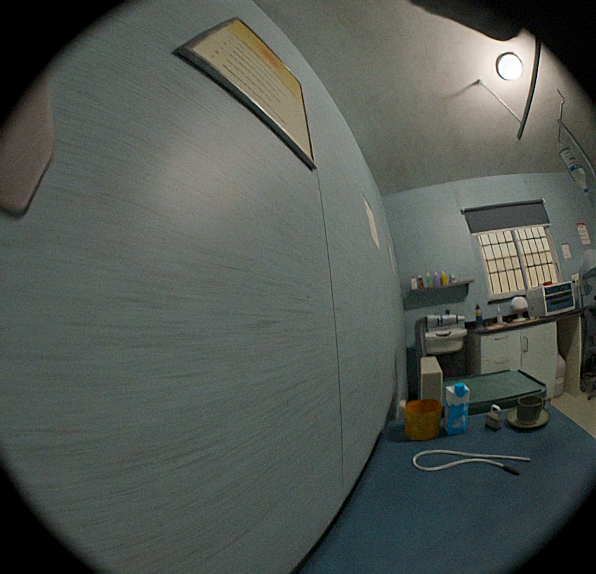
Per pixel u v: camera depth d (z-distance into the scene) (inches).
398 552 4.21
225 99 6.34
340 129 34.14
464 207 73.38
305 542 6.09
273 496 5.66
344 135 36.55
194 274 5.15
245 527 4.01
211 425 4.65
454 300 75.03
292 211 10.43
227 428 5.07
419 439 16.36
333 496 9.70
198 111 5.11
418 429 16.70
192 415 4.26
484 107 30.45
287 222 9.82
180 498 2.95
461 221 74.39
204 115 5.39
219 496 3.91
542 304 40.59
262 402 6.57
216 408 4.96
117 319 3.17
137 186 3.61
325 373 11.02
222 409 5.12
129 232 3.53
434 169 70.16
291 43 21.98
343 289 15.49
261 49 9.38
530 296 48.95
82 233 2.48
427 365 28.31
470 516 4.65
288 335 8.59
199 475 3.74
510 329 44.60
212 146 5.85
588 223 29.57
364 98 40.76
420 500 8.08
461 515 5.12
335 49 24.74
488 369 47.50
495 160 53.00
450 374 59.45
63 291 2.12
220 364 5.45
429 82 29.72
